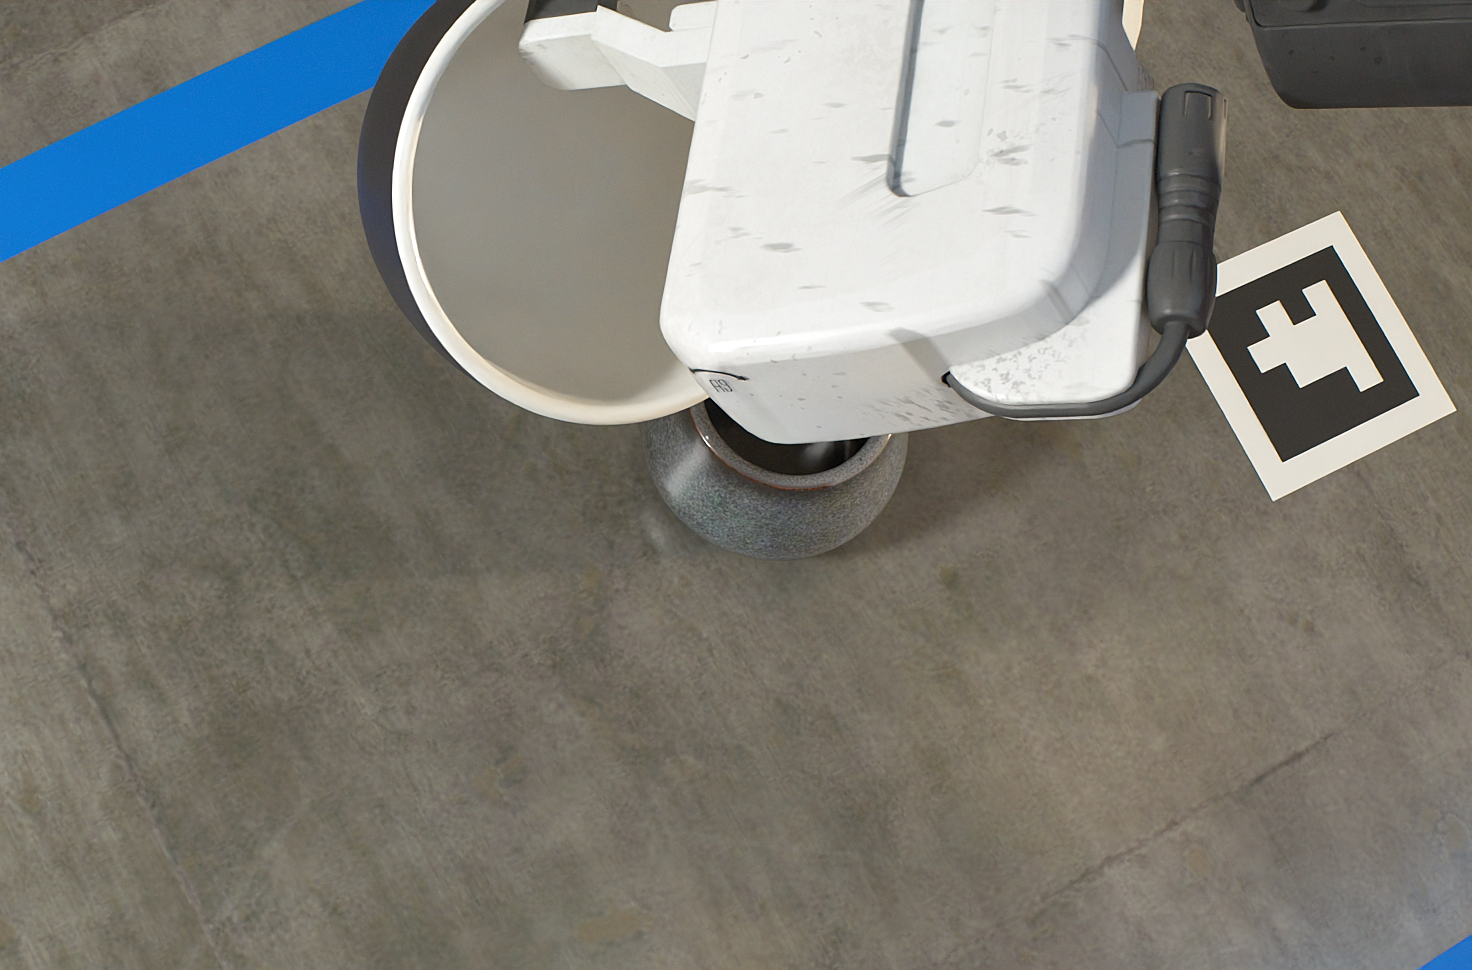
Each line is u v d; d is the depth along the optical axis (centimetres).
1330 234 81.4
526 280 53.0
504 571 77.6
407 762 75.8
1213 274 37.6
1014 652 76.9
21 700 76.3
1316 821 75.3
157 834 75.1
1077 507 78.4
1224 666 76.8
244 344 79.9
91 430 79.0
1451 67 37.0
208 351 79.8
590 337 51.9
